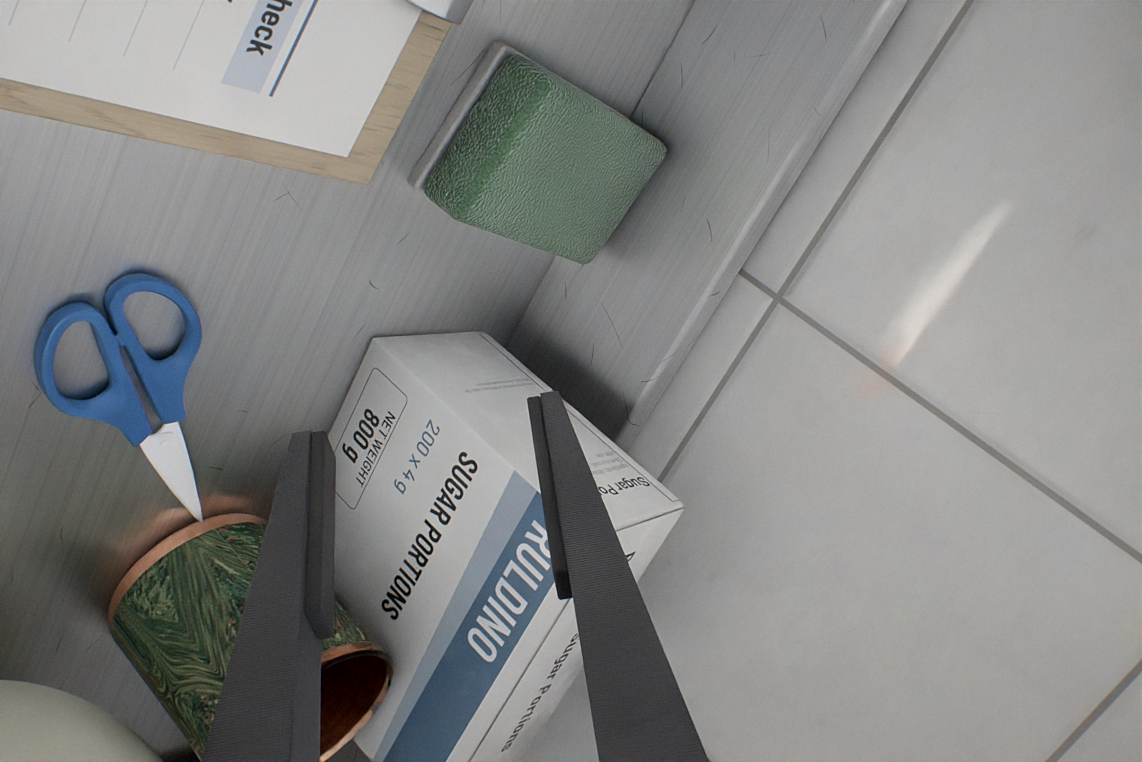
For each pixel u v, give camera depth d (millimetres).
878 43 458
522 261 530
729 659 523
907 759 476
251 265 414
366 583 502
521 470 447
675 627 539
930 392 462
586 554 142
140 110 340
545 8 434
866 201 473
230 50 346
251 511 508
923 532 467
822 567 493
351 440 500
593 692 128
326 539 153
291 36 358
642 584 548
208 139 363
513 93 419
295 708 131
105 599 478
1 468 394
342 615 474
